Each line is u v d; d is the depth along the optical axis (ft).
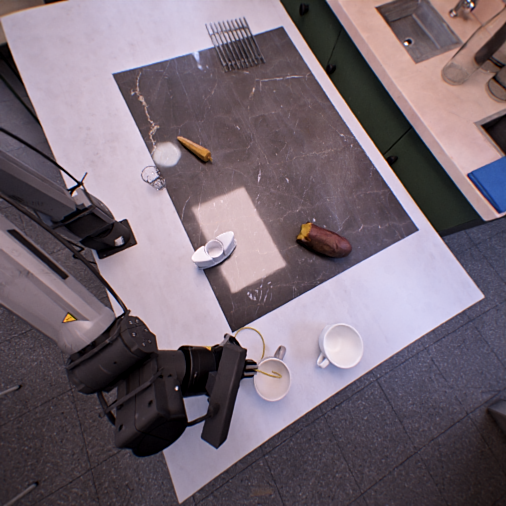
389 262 2.002
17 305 0.661
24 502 3.452
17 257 0.639
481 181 1.845
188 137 2.129
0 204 4.481
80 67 2.216
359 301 1.890
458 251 5.112
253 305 1.798
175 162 2.051
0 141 4.798
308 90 2.400
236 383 0.997
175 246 1.868
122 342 0.780
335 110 2.366
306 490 3.773
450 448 4.122
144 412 0.743
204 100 2.250
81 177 1.945
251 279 1.848
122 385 0.858
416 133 2.165
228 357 1.008
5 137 4.829
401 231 2.080
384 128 2.435
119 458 3.662
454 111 2.050
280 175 2.114
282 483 3.765
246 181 2.067
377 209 2.116
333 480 3.840
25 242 0.678
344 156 2.232
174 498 3.602
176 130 2.136
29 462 3.570
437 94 2.084
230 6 2.598
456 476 4.027
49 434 3.668
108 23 2.377
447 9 2.370
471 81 2.153
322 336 1.613
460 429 4.212
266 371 1.673
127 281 1.766
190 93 2.255
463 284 2.011
